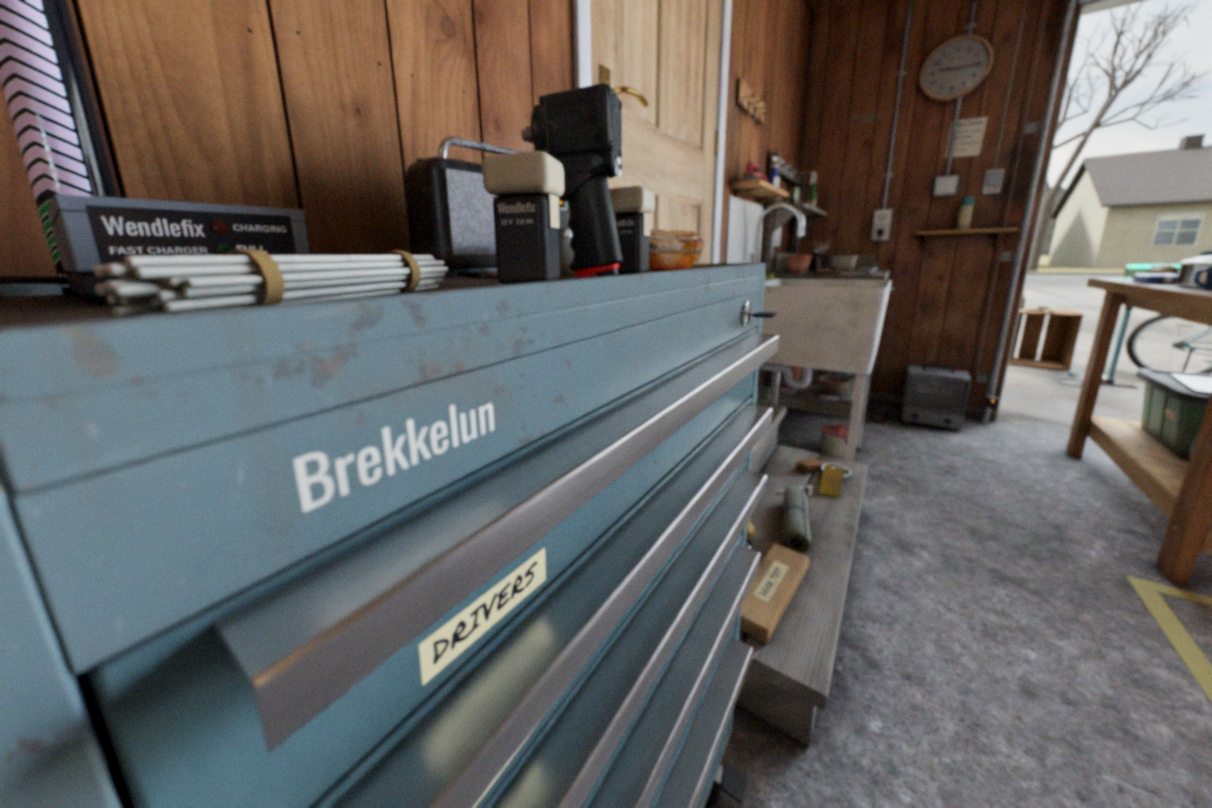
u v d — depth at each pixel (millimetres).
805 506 1298
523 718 206
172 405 117
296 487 144
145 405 112
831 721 923
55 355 99
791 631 937
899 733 897
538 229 338
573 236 434
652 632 361
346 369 153
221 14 469
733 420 547
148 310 164
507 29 782
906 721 920
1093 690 976
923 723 916
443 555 157
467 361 196
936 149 2437
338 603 136
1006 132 2263
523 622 250
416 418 178
